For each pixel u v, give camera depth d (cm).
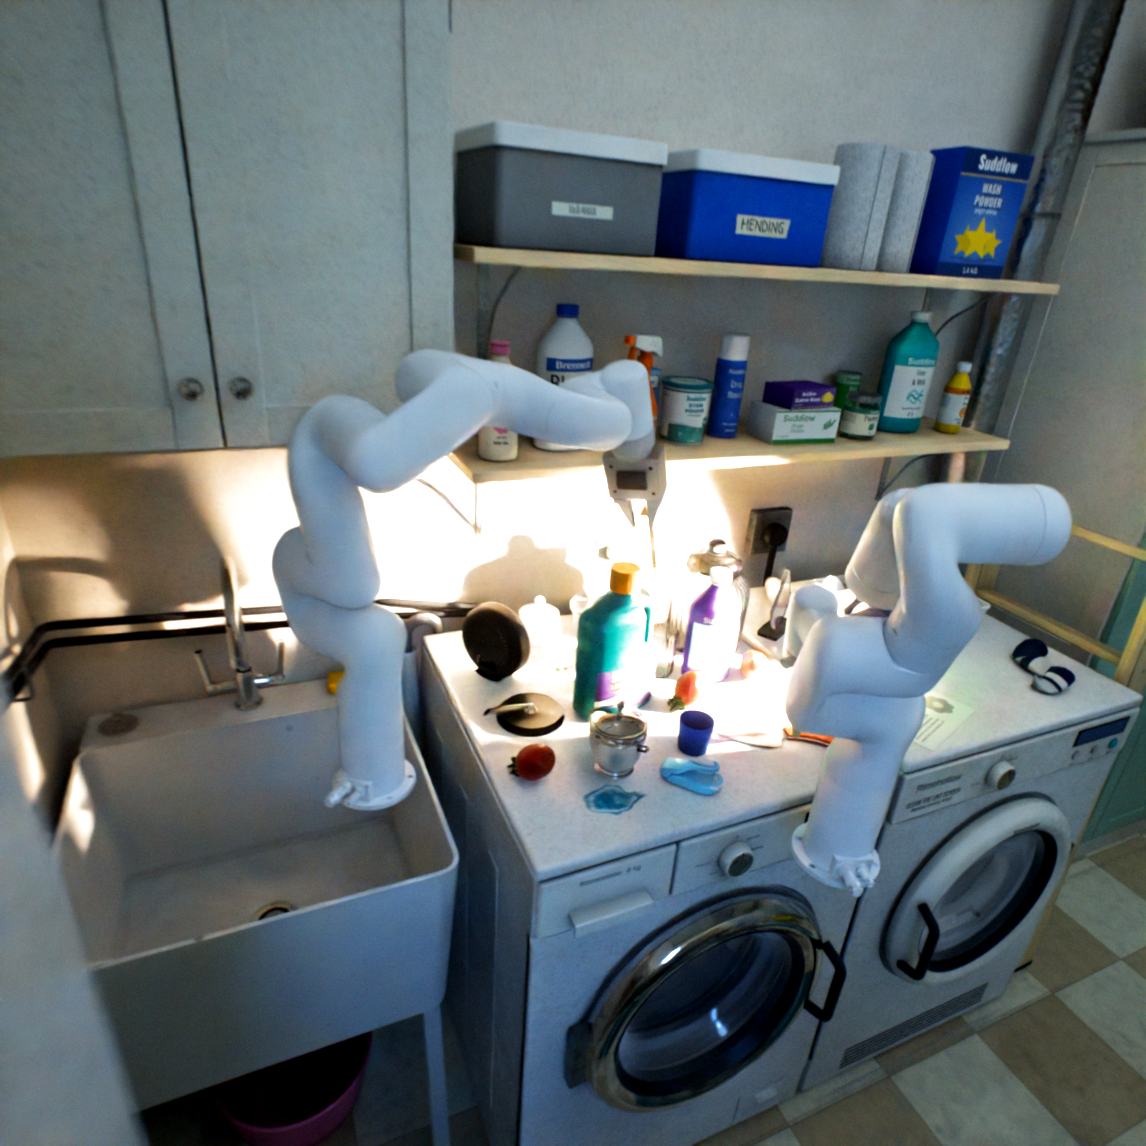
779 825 121.5
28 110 85.4
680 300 160.4
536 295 147.4
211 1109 161.9
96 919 125.1
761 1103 164.6
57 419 98.4
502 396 95.6
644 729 118.4
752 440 164.4
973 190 158.0
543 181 116.2
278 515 144.8
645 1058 140.7
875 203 147.3
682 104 143.5
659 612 176.4
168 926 137.7
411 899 113.8
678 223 133.4
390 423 82.3
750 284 165.7
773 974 145.7
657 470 118.6
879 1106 171.7
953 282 154.4
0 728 20.3
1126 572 186.3
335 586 95.2
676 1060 143.6
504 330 147.7
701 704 142.9
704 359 168.9
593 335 155.7
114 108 88.4
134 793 140.8
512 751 126.2
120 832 142.3
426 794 133.4
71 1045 22.8
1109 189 179.1
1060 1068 182.7
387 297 109.3
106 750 135.8
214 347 102.3
